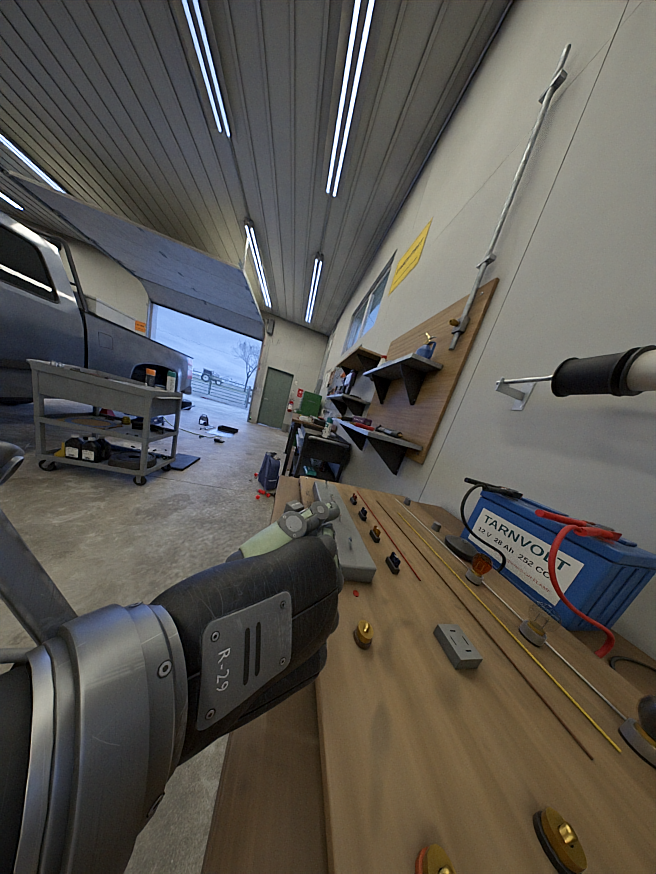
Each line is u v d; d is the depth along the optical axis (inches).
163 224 131.01
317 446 67.20
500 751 5.30
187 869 16.74
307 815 4.20
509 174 29.95
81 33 59.12
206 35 52.07
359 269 119.41
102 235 131.20
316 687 5.76
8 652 2.04
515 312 24.30
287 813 4.16
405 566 11.72
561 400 18.17
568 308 19.21
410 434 38.20
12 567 2.23
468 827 4.08
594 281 17.78
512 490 16.14
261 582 3.63
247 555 4.13
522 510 14.37
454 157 47.16
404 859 3.60
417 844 3.77
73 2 53.97
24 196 143.31
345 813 3.88
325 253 115.73
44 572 2.42
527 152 25.92
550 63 27.12
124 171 100.72
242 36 51.68
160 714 2.05
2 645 25.71
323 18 46.04
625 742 6.24
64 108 80.24
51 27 59.18
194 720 2.61
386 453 38.18
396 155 65.60
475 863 3.73
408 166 66.93
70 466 65.41
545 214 23.38
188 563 43.90
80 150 96.14
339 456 69.56
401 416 42.78
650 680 9.73
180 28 53.23
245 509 69.32
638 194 16.25
